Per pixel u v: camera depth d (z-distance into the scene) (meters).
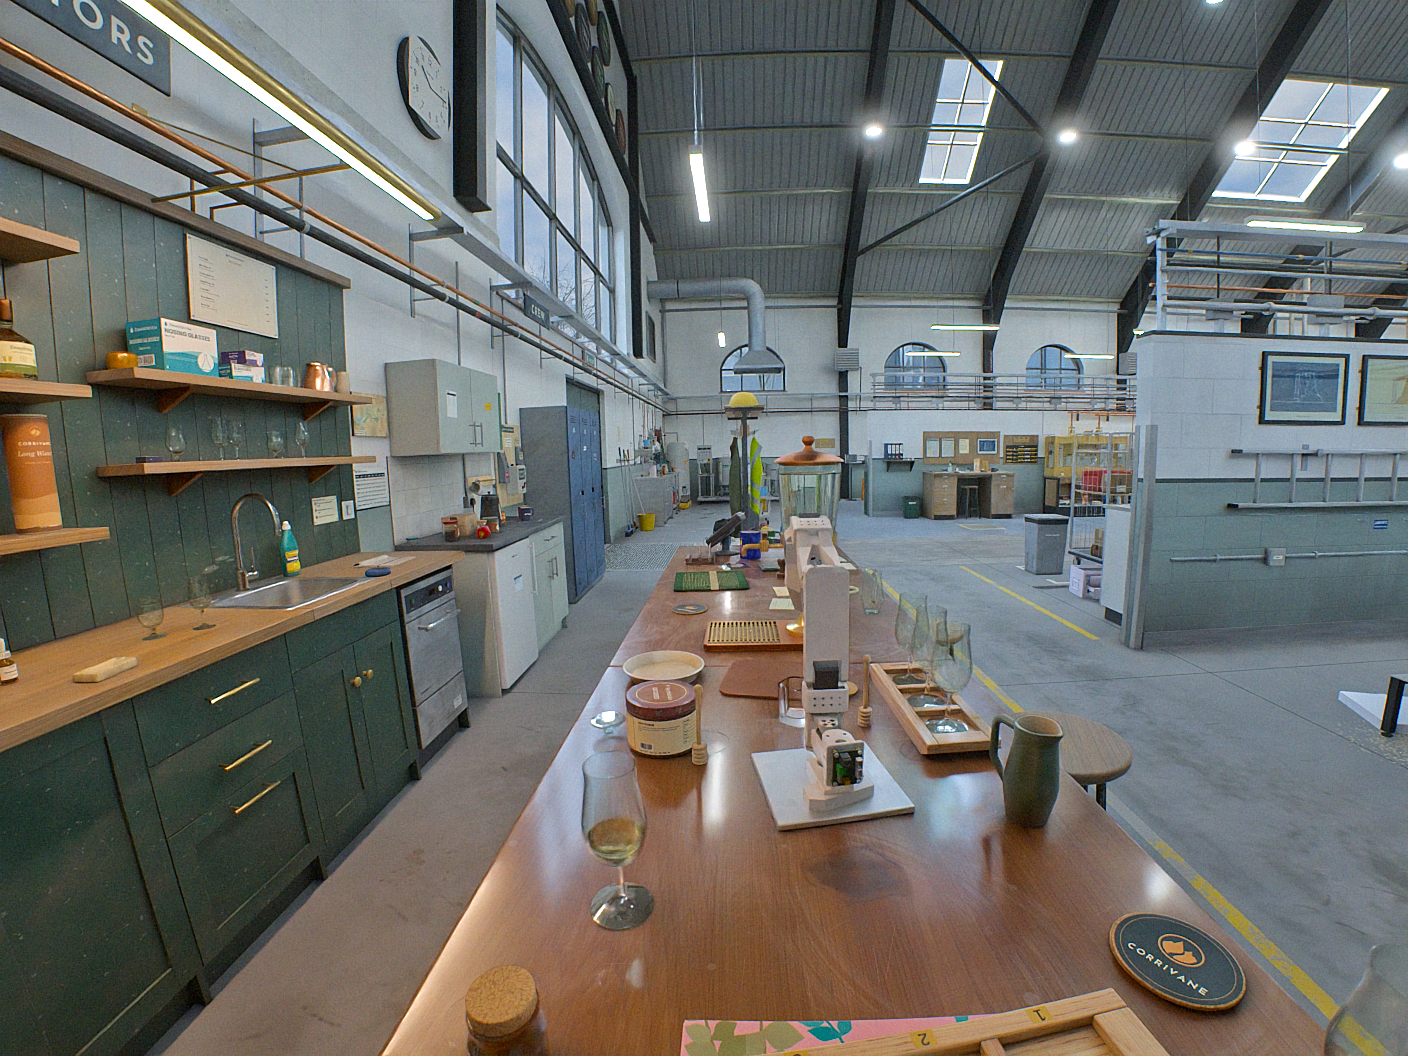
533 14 5.055
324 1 2.298
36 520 1.197
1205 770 2.116
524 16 4.962
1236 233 3.149
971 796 0.636
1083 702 2.841
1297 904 1.401
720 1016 0.378
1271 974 1.205
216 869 1.281
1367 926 1.291
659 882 0.522
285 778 1.552
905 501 10.779
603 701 0.947
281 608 1.653
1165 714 2.624
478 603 3.124
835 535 1.185
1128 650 3.525
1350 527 3.337
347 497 2.659
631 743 0.780
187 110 1.691
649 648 1.210
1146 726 2.526
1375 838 1.606
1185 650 3.445
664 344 15.062
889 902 0.483
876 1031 0.358
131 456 1.561
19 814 0.870
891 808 0.612
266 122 2.043
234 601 1.812
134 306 1.552
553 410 5.028
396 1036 0.354
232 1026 1.165
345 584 2.091
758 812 0.633
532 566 3.744
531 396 5.366
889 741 0.781
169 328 1.530
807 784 0.671
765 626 1.285
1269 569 3.407
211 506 1.865
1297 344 3.198
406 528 3.205
